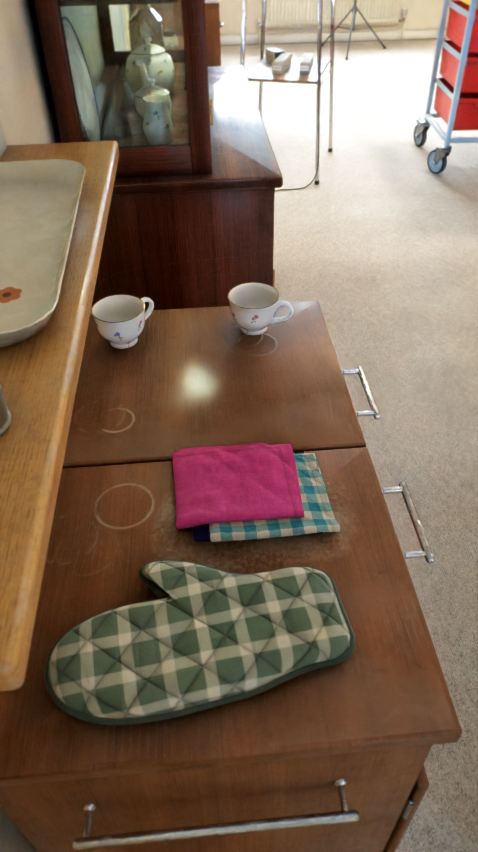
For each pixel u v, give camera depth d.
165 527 0.720
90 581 0.667
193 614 0.606
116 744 0.543
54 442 0.443
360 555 0.687
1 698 0.574
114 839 0.568
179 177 1.312
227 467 0.771
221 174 1.321
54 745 0.542
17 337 0.519
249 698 0.571
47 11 1.108
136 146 1.282
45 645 0.613
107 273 1.430
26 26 1.112
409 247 2.760
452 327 2.284
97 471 0.788
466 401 1.971
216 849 0.719
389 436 1.856
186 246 1.404
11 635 0.331
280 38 5.890
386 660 0.597
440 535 1.582
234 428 0.844
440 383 2.041
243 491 0.742
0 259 0.642
